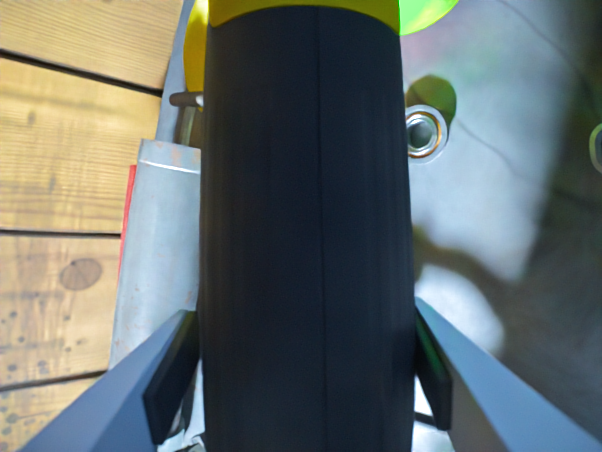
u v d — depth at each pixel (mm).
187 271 339
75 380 419
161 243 327
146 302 325
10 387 368
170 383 72
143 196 331
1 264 357
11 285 366
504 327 240
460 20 276
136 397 62
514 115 252
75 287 416
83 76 402
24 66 356
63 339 409
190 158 332
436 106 279
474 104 266
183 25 431
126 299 328
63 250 404
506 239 246
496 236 250
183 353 82
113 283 450
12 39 345
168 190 328
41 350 391
